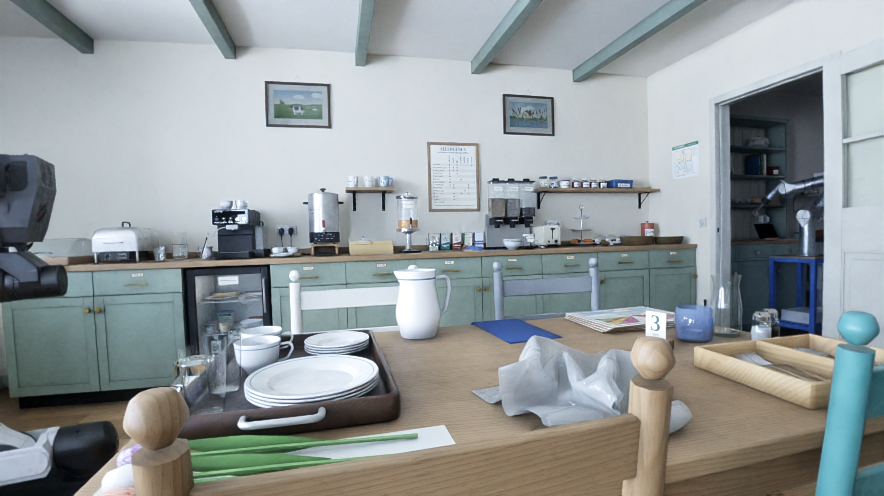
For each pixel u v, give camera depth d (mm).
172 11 2653
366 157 3453
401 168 3525
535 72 3782
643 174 4093
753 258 3910
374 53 3421
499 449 295
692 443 502
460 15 2857
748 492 558
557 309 3271
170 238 3126
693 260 3569
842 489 405
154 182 3085
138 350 2585
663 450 327
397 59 3483
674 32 3134
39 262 1405
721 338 990
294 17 2810
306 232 3362
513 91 3738
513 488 302
